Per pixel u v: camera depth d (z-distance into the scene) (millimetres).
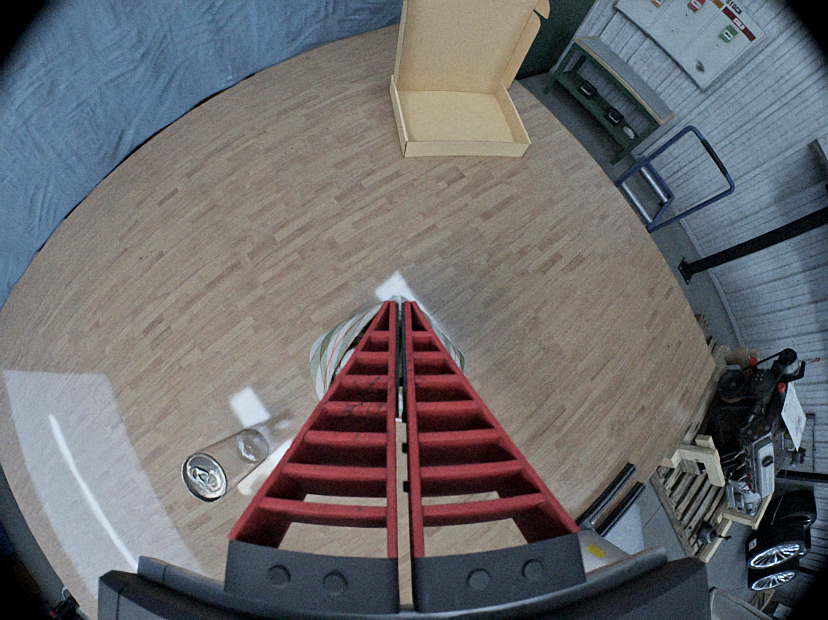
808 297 936
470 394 79
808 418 1041
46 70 145
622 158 1738
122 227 429
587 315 529
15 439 274
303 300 461
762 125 783
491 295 507
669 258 1635
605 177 608
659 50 1049
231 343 432
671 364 546
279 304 455
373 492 72
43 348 347
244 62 489
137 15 217
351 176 511
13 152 179
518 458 64
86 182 397
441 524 69
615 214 590
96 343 383
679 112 1241
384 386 83
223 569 350
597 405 500
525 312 510
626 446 495
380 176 519
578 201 577
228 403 414
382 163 525
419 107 563
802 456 597
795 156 678
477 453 77
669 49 976
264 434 415
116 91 312
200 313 432
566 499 459
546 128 608
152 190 451
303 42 541
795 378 704
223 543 362
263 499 53
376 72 572
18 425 286
